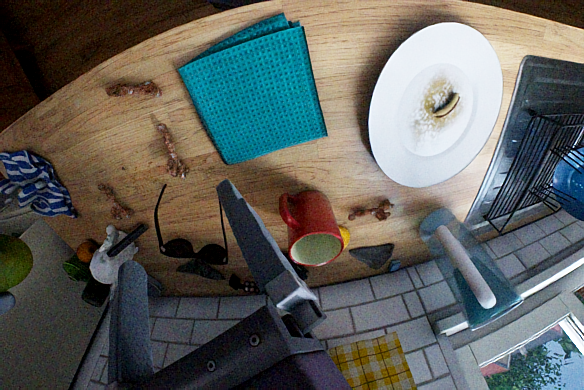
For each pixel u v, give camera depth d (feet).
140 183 0.986
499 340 1.169
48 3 1.749
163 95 0.738
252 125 0.836
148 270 1.517
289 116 0.825
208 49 0.641
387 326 1.351
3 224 1.373
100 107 0.710
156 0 2.246
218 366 0.177
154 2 2.258
